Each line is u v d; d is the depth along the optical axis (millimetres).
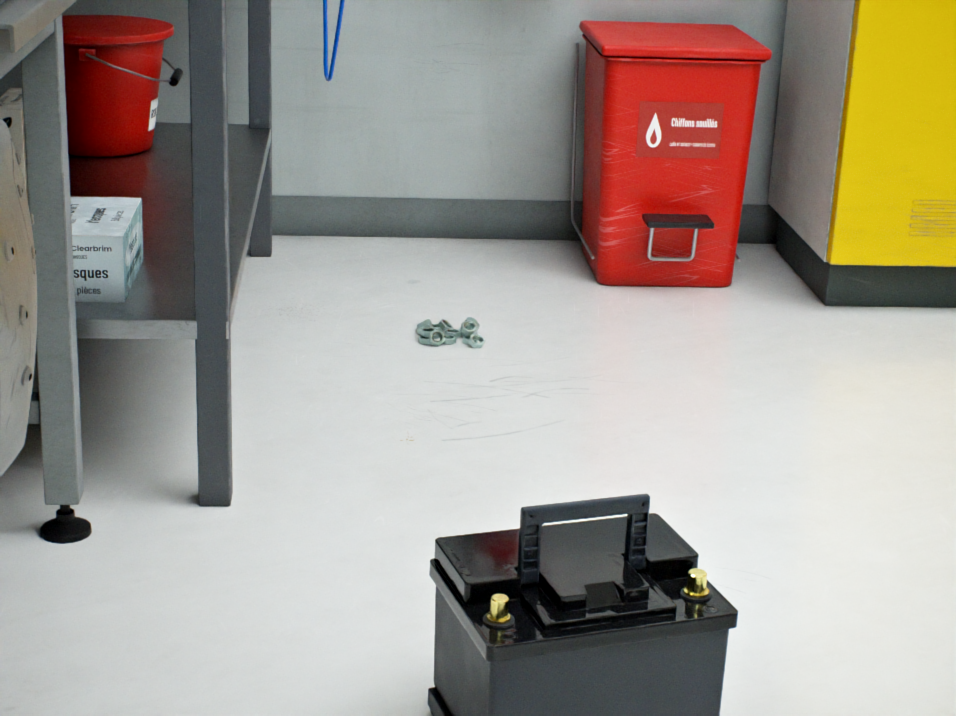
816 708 1667
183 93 3160
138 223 2155
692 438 2339
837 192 2831
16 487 2096
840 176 2818
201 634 1761
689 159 2943
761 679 1717
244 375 2511
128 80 2725
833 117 2852
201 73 1882
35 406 1906
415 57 3169
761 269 3168
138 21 2832
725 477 2213
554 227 3301
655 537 1588
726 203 2979
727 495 2157
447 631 1552
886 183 2828
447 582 1531
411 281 3006
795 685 1708
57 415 1907
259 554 1944
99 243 2006
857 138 2797
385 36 3152
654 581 1533
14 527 1987
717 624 1492
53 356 1883
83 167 2695
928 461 2293
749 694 1688
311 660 1718
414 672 1703
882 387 2569
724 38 2975
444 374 2549
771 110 3256
